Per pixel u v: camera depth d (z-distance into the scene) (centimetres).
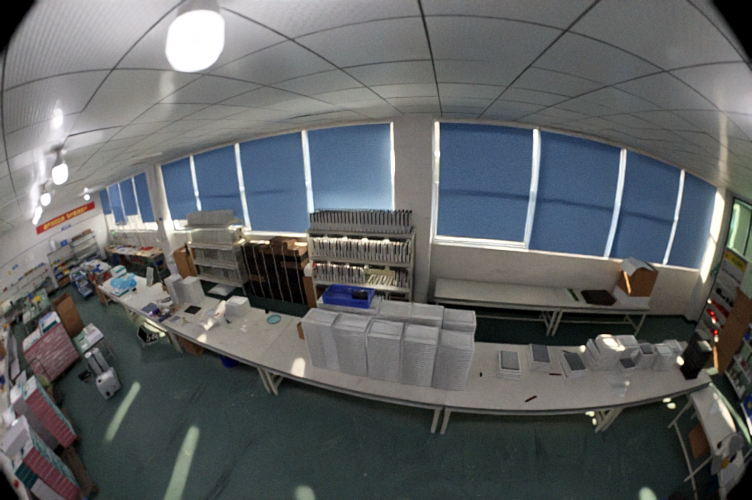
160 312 394.8
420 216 439.4
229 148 509.1
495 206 418.4
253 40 80.1
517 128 354.2
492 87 172.1
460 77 157.1
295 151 474.5
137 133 173.4
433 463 238.5
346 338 266.2
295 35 84.3
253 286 587.5
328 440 273.0
